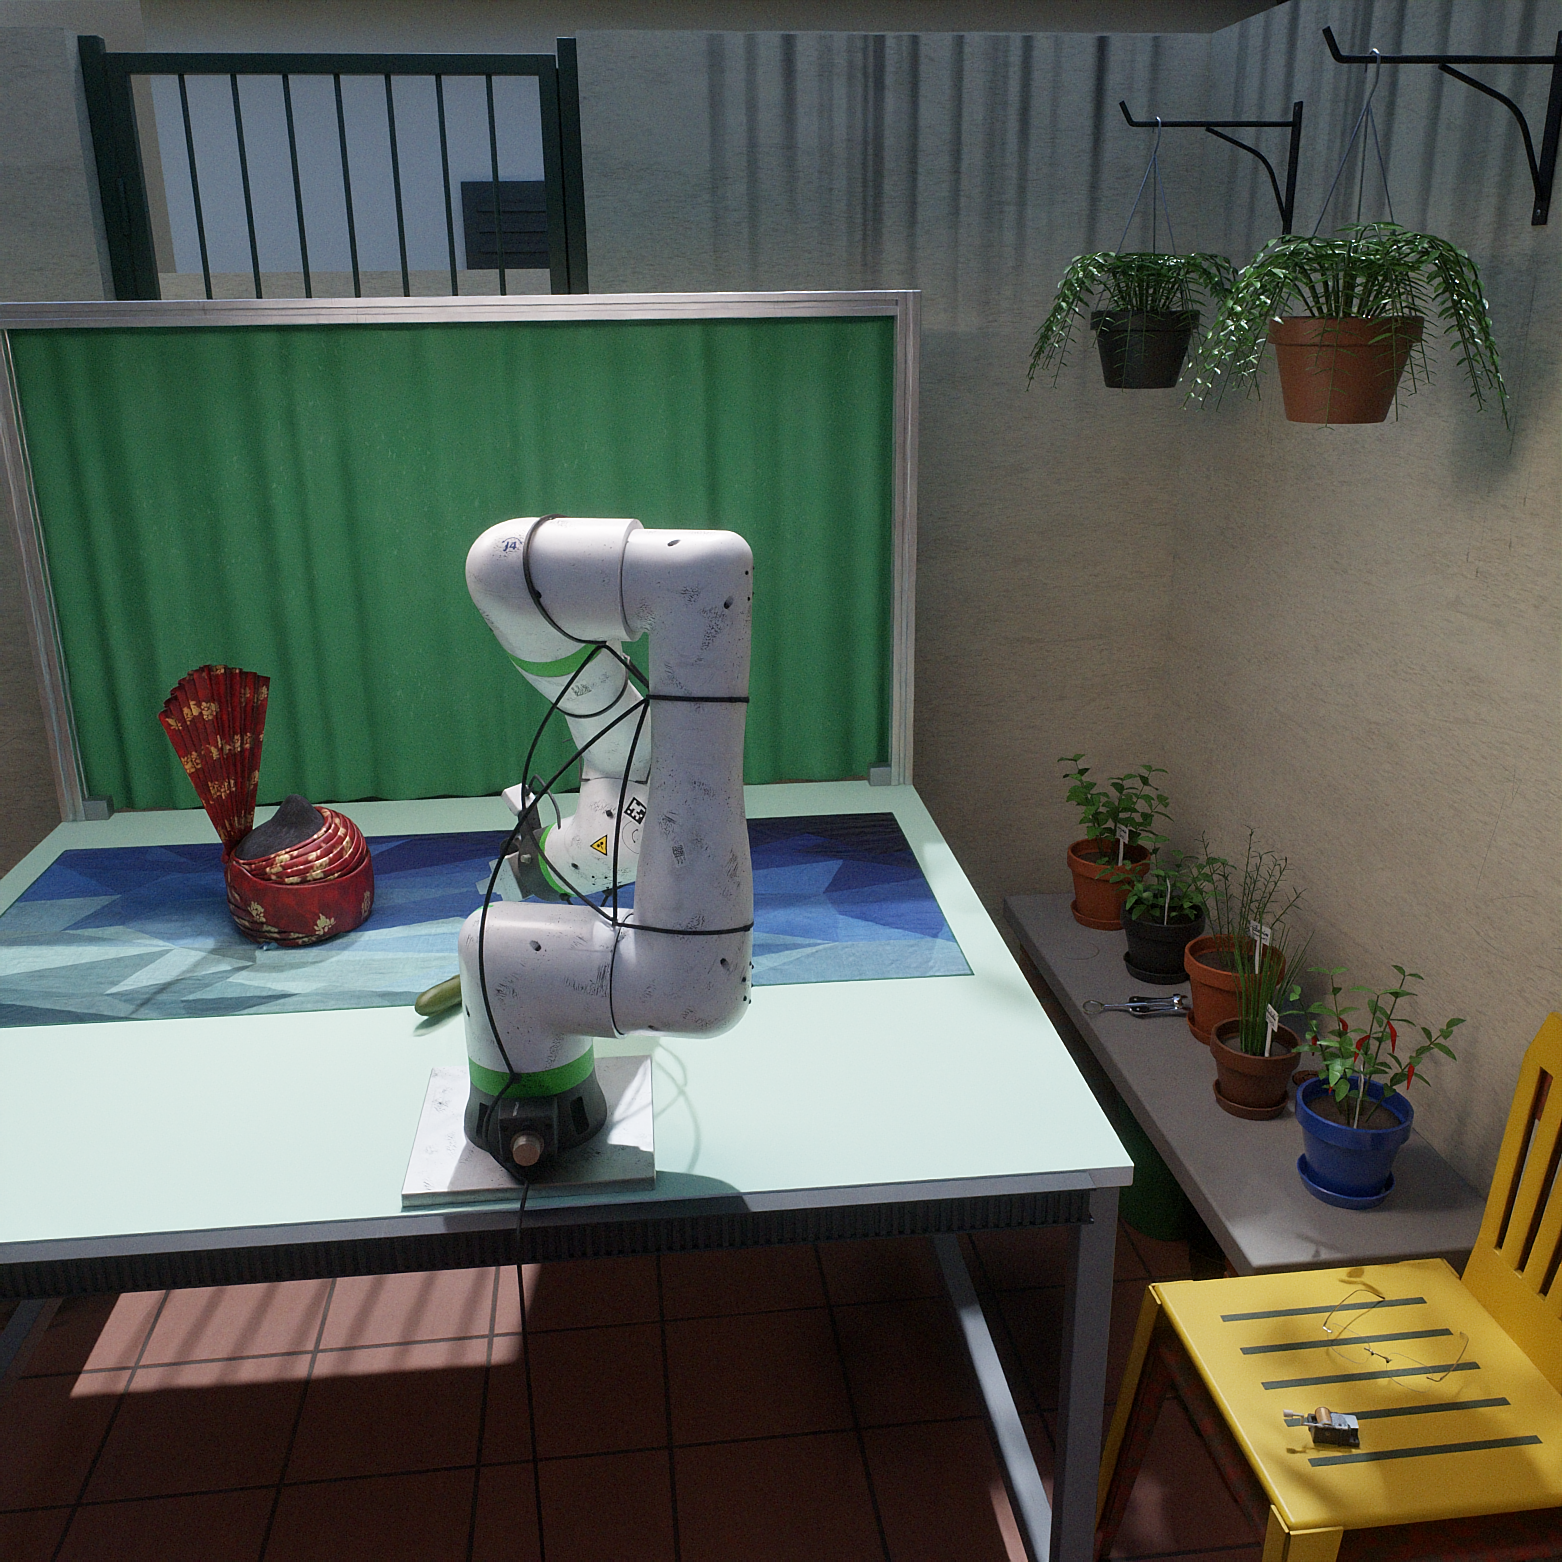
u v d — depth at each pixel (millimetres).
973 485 3098
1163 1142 2316
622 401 2522
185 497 2508
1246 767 2878
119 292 2853
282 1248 1440
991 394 3043
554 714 2672
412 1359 2508
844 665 2710
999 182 2913
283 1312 2628
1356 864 2466
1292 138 2553
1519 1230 1808
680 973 1460
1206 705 3058
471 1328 2581
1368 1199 2097
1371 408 1887
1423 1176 2190
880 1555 2107
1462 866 2155
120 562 2527
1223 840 3005
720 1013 1478
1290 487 2636
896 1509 2186
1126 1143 2833
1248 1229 2073
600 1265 2744
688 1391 2426
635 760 1824
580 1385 2443
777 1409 2385
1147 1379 1917
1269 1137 2295
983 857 3373
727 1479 2245
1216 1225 2120
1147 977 2800
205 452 2479
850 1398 2408
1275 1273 2004
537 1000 1487
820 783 2748
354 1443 2326
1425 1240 2044
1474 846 2122
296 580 2560
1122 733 3317
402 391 2480
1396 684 2311
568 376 2502
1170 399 3090
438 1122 1609
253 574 2558
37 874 2364
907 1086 1700
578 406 2515
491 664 2650
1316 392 1775
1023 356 3026
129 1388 2450
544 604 1458
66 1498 2227
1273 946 2589
